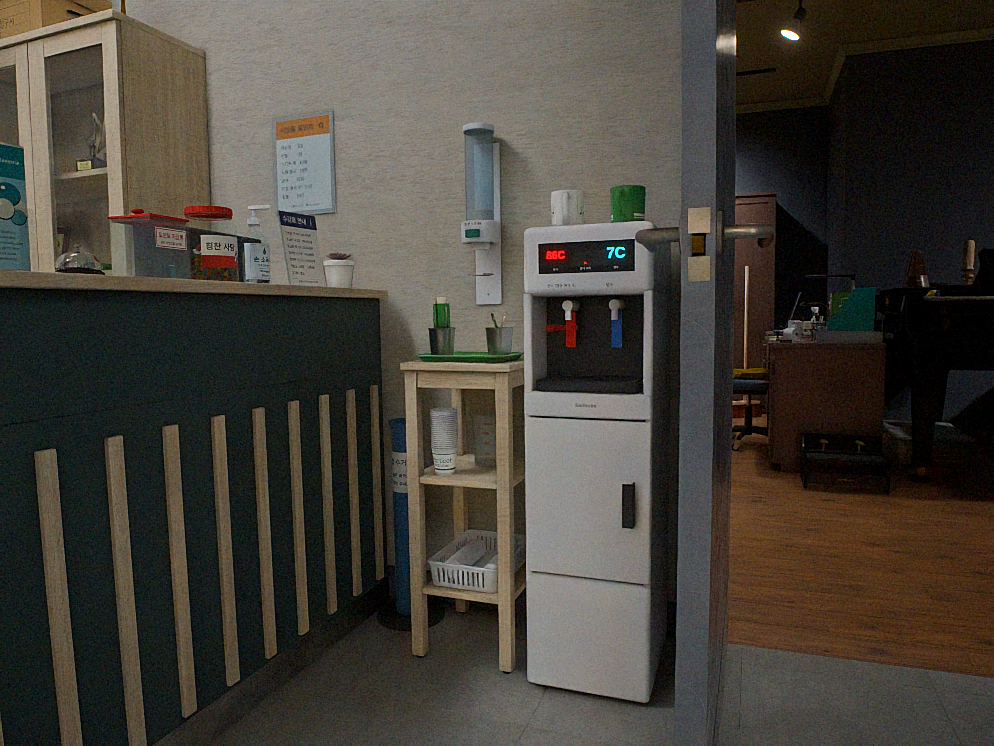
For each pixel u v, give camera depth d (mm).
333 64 2156
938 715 1505
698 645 859
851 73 4851
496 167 1986
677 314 1849
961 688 1610
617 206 1543
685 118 809
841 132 5145
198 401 1421
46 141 2135
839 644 1851
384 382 2191
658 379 1591
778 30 4585
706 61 795
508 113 1967
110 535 1224
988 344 3116
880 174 4845
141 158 2095
